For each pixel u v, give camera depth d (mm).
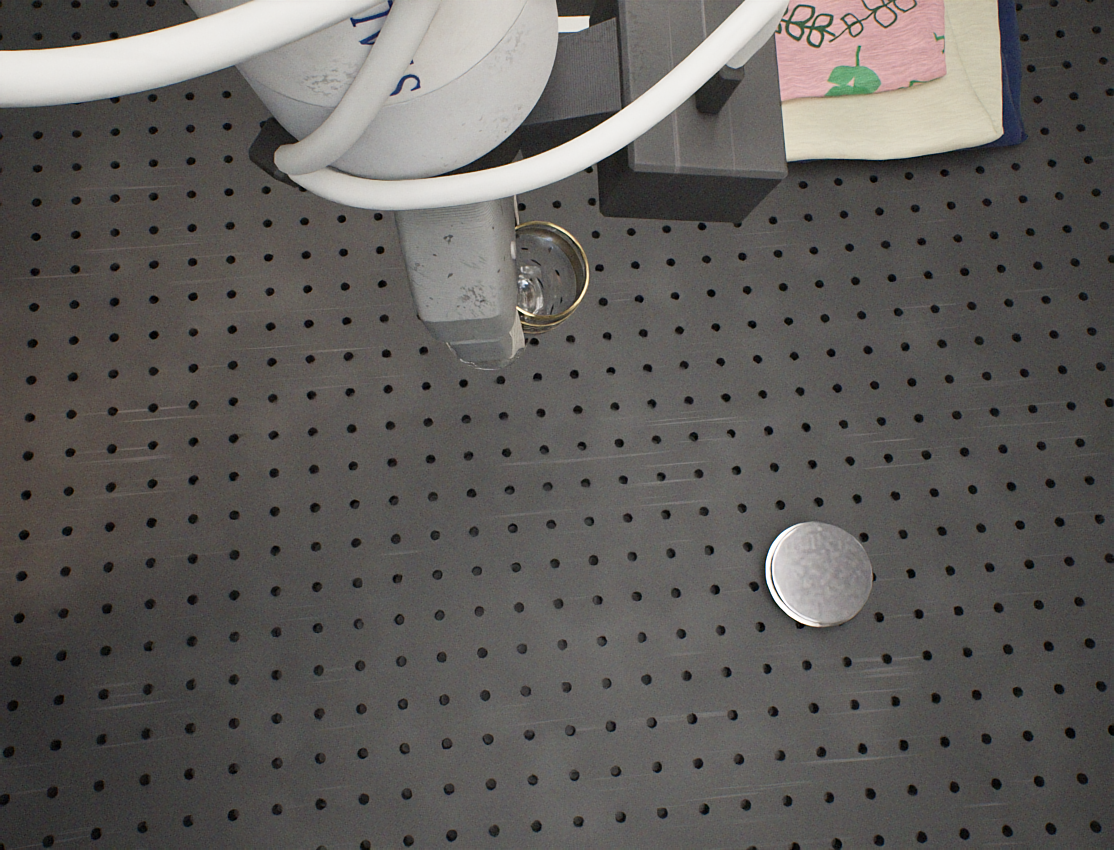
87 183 662
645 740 583
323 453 621
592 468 623
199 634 591
